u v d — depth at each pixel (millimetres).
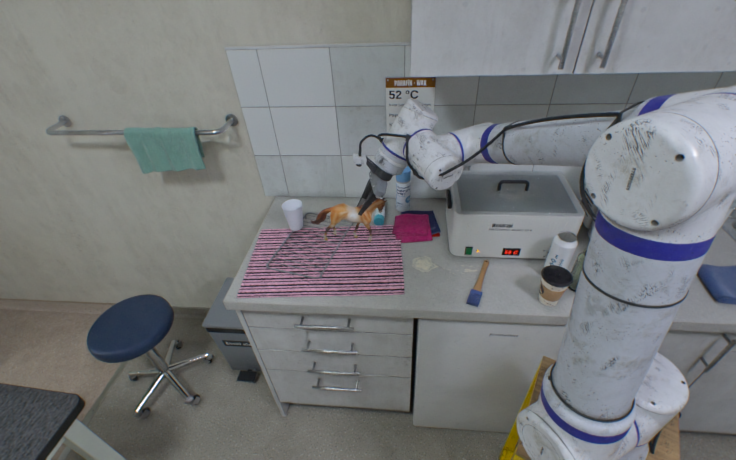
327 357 1430
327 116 1395
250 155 1540
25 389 1147
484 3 847
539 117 1326
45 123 1532
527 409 796
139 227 1863
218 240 1871
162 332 1609
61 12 1253
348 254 1338
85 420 1834
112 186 1711
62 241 1981
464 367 1356
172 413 1844
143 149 1426
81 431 1172
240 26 1230
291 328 1334
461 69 941
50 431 1046
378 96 1330
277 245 1393
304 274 1272
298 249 1371
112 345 1548
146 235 1895
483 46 903
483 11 857
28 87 1437
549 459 753
